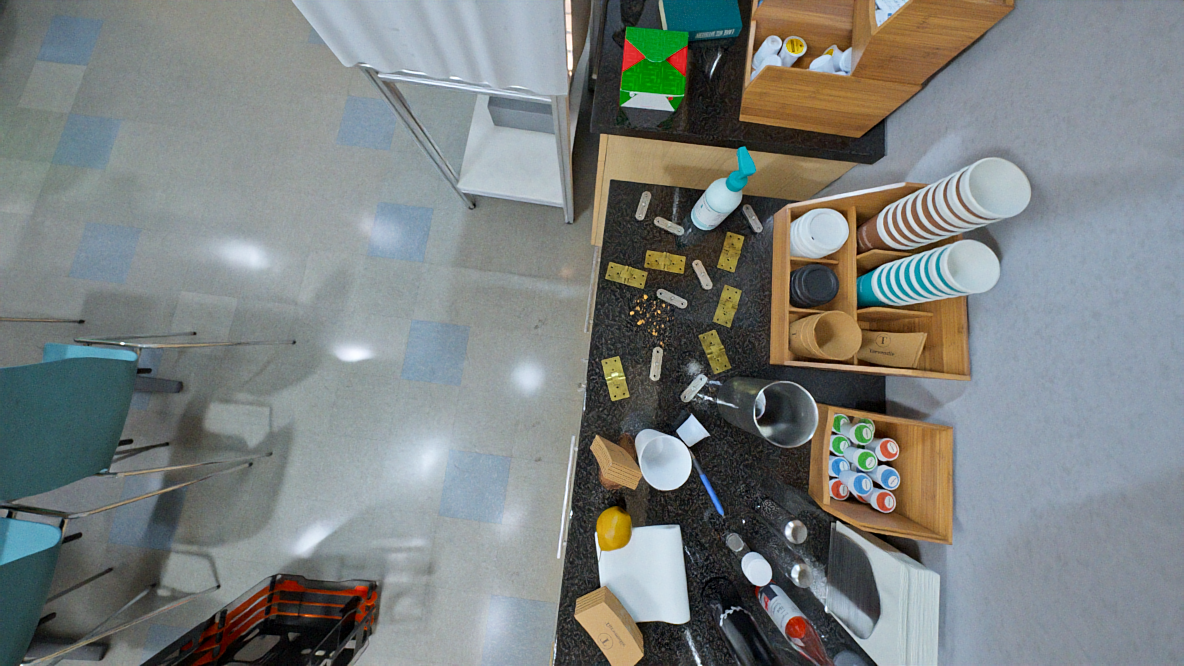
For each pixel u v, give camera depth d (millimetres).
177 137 1678
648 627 565
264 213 1624
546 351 1534
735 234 660
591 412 614
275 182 1646
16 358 1524
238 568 1405
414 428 1486
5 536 1003
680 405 616
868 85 574
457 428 1486
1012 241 462
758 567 496
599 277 650
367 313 1557
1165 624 313
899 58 527
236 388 1508
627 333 635
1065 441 390
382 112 1700
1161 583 317
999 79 502
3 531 1004
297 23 1771
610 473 482
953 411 509
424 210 1628
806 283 593
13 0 1787
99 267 1584
